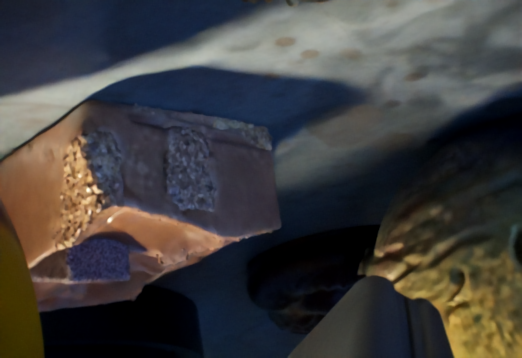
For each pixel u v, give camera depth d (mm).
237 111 278
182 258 272
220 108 274
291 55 252
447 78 278
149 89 258
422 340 82
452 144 304
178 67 249
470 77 280
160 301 417
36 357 194
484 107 301
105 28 227
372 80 272
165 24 229
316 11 234
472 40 259
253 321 509
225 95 267
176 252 271
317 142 306
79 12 219
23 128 268
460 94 289
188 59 246
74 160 253
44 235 265
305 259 387
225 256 400
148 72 249
